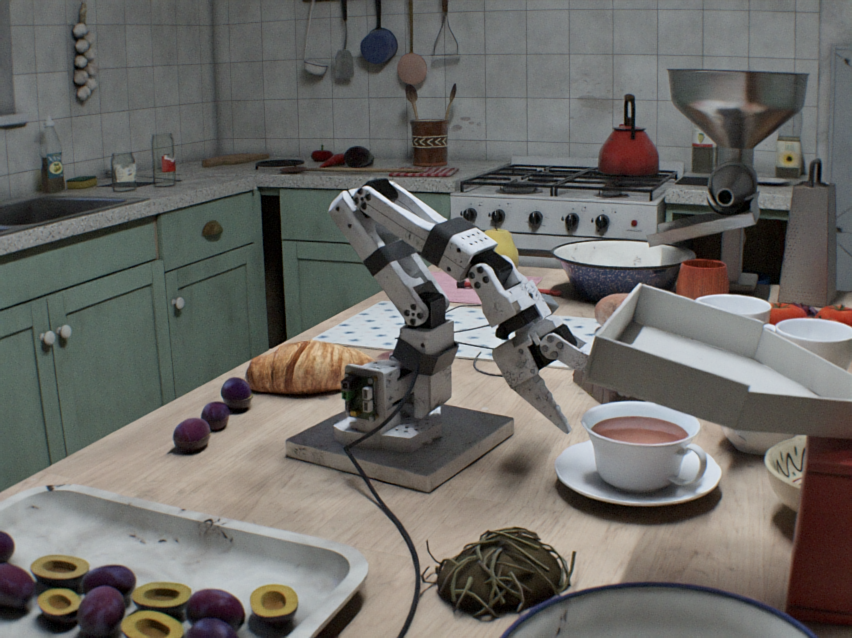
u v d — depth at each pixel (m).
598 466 0.845
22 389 2.204
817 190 1.436
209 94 3.712
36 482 0.879
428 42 3.361
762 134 1.508
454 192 2.800
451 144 3.421
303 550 0.723
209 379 2.946
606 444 0.816
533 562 0.680
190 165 3.490
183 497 0.853
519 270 1.756
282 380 1.107
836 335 1.114
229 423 1.033
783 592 0.668
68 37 2.948
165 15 3.399
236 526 0.751
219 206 2.906
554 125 3.260
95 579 0.654
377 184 0.904
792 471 0.811
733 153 1.544
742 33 2.941
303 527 0.797
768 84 1.429
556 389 1.123
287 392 1.115
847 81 2.833
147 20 3.308
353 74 3.435
